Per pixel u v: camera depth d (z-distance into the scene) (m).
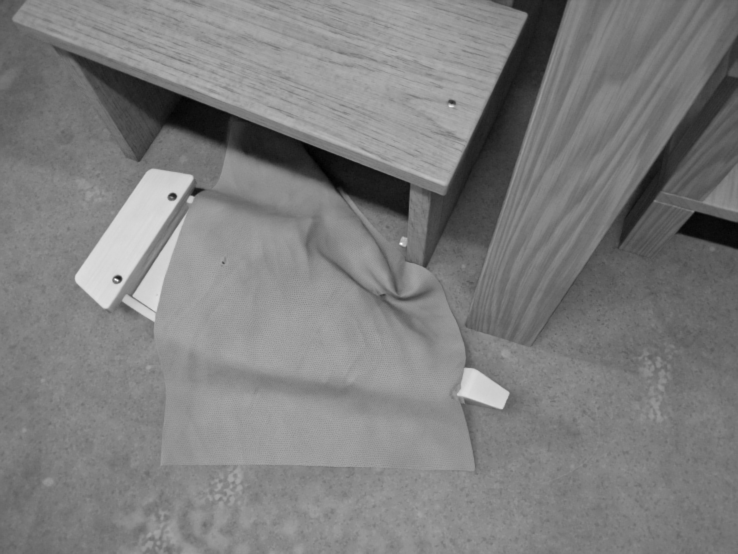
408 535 0.656
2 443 0.697
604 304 0.734
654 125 0.355
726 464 0.672
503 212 0.486
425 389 0.644
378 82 0.567
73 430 0.700
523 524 0.657
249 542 0.657
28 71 0.864
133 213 0.711
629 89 0.337
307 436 0.691
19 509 0.673
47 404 0.710
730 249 0.753
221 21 0.594
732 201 0.630
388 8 0.595
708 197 0.632
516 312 0.644
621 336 0.721
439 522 0.659
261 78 0.571
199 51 0.583
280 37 0.586
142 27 0.594
